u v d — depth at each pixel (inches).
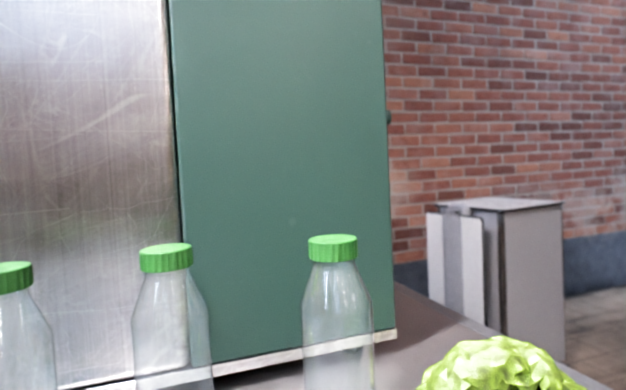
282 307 18.71
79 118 15.79
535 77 113.81
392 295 20.62
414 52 100.70
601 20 121.93
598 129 122.63
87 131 15.90
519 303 70.17
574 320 102.68
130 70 16.36
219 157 17.61
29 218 15.31
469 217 69.32
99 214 16.10
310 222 19.07
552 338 74.66
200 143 17.34
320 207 19.22
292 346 18.91
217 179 17.61
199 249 17.42
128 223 16.46
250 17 17.92
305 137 18.89
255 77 18.05
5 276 11.21
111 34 16.10
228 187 17.77
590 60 120.78
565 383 9.35
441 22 103.08
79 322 15.95
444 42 103.50
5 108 14.98
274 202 18.47
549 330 74.21
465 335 22.46
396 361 19.92
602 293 121.27
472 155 107.29
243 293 18.09
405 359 20.08
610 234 125.25
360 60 19.73
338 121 19.42
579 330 96.75
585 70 120.22
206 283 17.55
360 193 19.89
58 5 15.47
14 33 15.03
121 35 16.22
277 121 18.43
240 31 17.79
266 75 18.22
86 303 16.02
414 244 101.85
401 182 100.30
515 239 69.43
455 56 104.73
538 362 8.73
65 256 15.74
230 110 17.72
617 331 95.24
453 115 104.85
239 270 18.01
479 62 107.33
